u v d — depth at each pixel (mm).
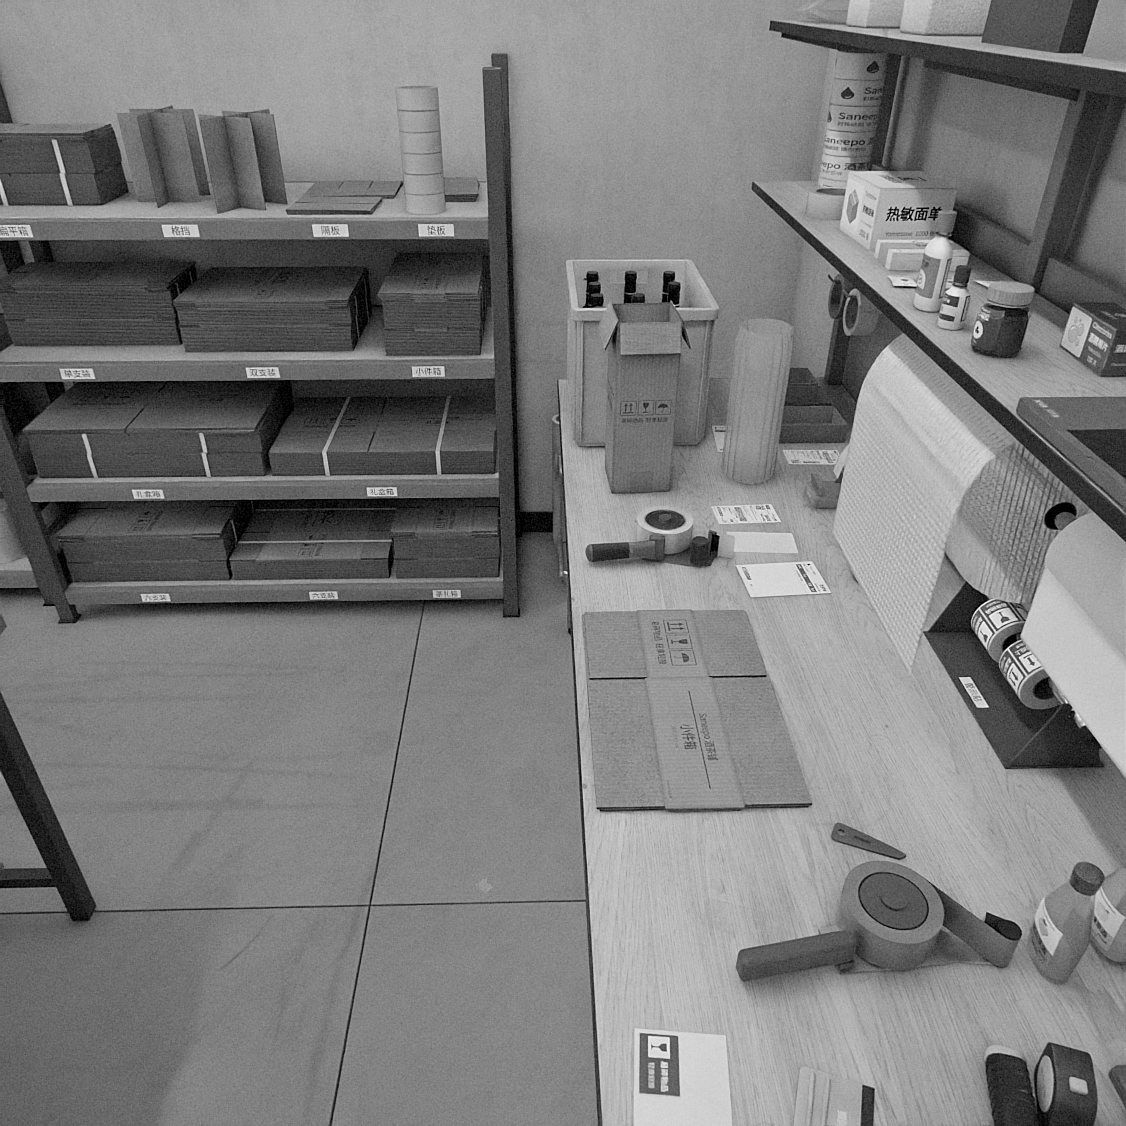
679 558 1687
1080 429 922
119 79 2562
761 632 1498
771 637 1487
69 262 2673
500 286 2369
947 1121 853
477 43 2539
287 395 2964
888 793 1200
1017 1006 950
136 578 2905
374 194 2498
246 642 2837
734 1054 906
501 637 2865
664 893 1066
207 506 2971
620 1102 866
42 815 1809
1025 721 1313
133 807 2267
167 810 2259
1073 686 1031
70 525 2863
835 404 2318
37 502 2714
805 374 2415
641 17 2516
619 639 1467
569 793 2313
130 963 1906
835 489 1875
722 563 1677
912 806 1181
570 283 2076
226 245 2819
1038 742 1214
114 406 2757
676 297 2142
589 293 2137
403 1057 1741
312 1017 1808
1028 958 997
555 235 2831
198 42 2518
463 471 2730
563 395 2362
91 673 2707
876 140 2100
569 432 2166
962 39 1294
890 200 1576
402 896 2049
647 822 1156
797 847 1124
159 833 2198
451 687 2660
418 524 2877
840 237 1706
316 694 2631
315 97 2601
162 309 2532
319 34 2516
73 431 2623
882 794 1198
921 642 1477
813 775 1227
